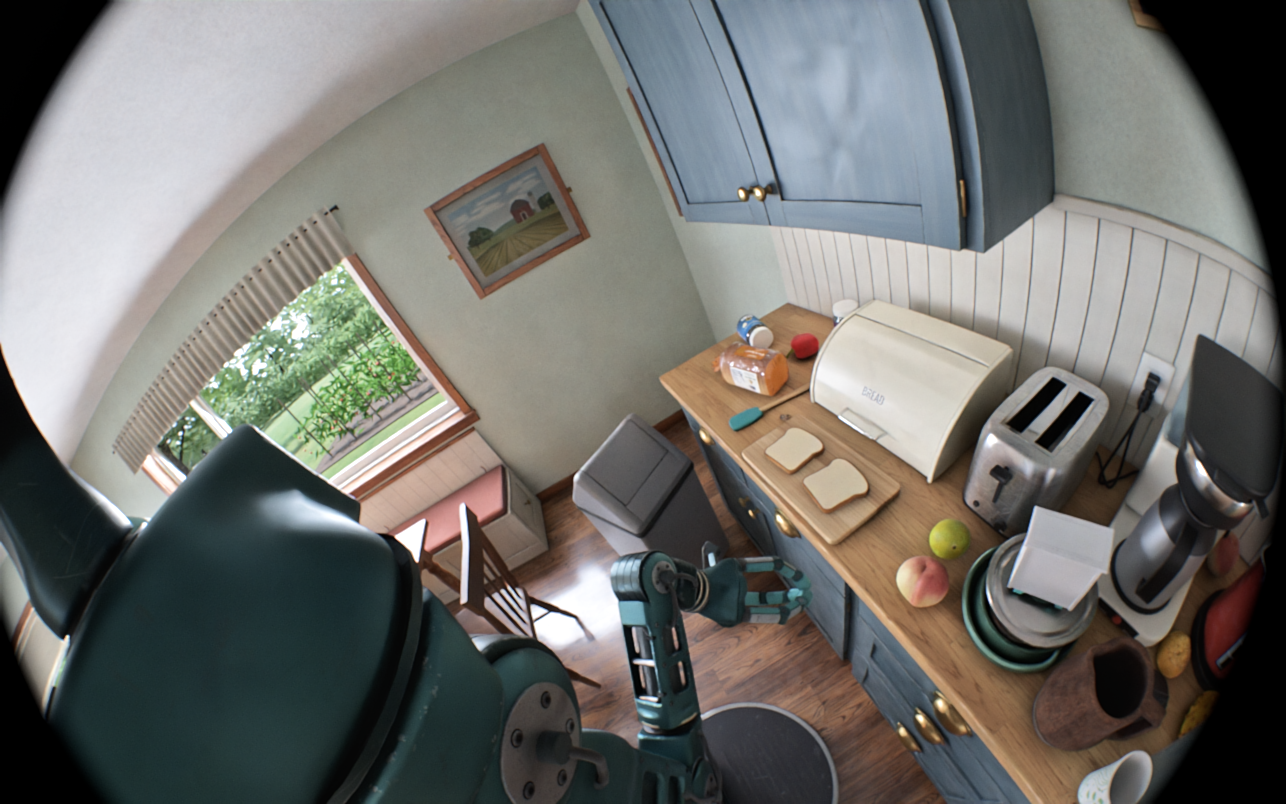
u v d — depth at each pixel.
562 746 0.135
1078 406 0.414
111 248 0.581
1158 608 0.209
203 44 0.342
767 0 0.381
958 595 0.464
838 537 0.633
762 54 0.469
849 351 0.805
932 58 0.257
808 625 1.289
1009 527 0.457
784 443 0.847
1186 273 0.192
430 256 1.692
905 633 0.469
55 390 0.636
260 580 0.077
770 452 0.846
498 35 1.258
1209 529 0.130
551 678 0.164
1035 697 0.291
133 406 1.320
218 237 1.246
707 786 0.303
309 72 0.757
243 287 1.358
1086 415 0.372
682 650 0.395
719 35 0.502
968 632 0.403
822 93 0.431
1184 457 0.171
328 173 1.348
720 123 0.684
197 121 0.547
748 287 1.638
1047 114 0.298
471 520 1.266
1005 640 0.340
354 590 0.095
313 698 0.067
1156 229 0.216
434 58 1.175
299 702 0.064
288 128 0.963
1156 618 0.204
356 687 0.077
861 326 0.810
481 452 2.241
